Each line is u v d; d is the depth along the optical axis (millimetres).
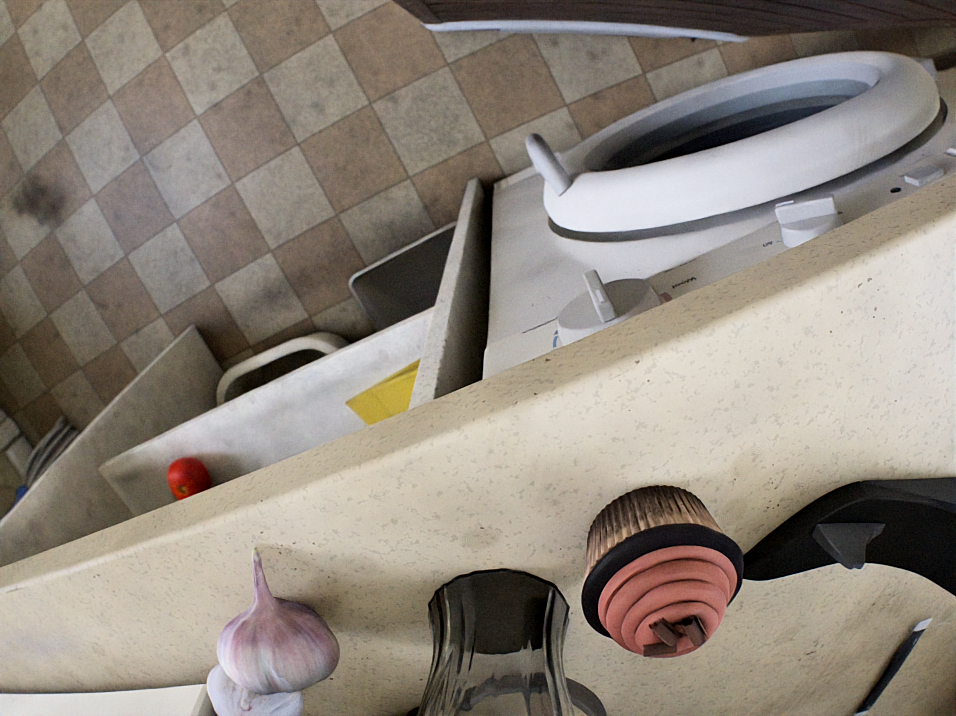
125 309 1223
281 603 265
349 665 301
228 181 1101
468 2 617
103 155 1082
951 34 861
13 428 1376
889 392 218
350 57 999
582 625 278
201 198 1116
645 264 425
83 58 994
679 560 204
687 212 436
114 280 1196
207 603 289
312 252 1154
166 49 992
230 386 1139
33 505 684
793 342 212
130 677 336
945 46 875
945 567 215
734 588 215
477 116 1035
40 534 675
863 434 227
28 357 1293
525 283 507
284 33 982
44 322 1249
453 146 1060
